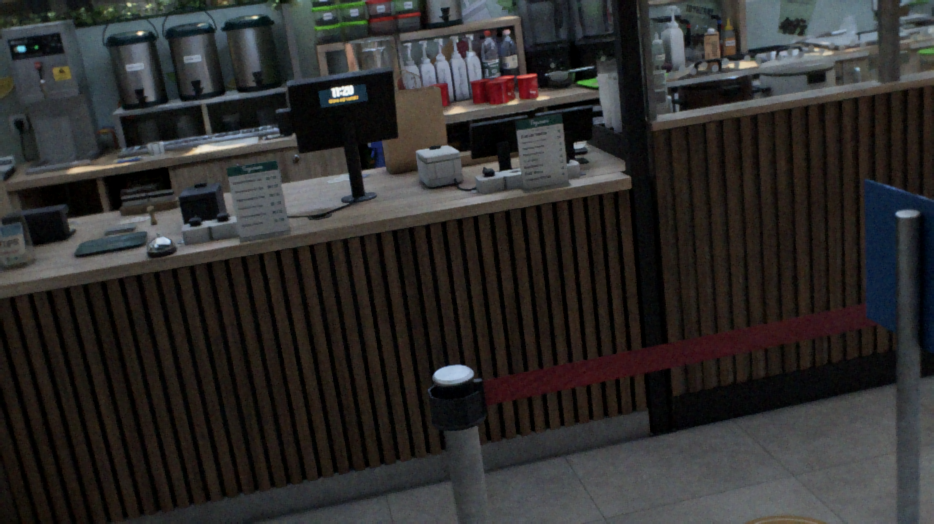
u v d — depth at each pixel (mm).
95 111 5176
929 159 3295
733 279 3265
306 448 3121
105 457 2998
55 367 2897
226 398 3026
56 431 2947
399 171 3608
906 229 1355
